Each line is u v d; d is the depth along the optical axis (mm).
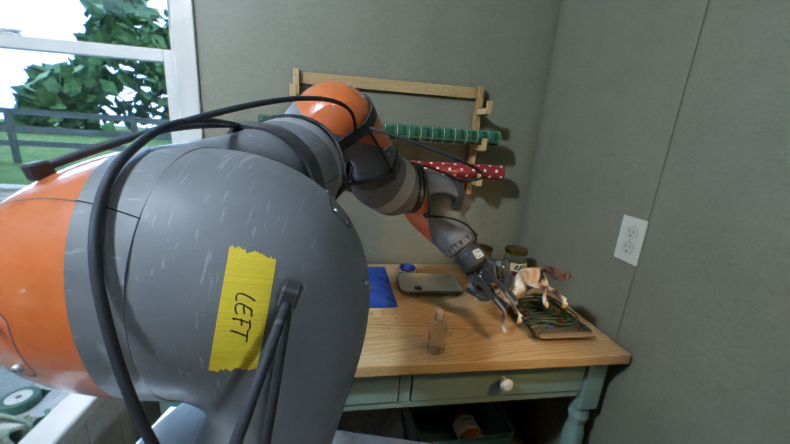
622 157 852
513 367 757
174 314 161
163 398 192
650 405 761
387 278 1124
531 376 819
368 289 243
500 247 1315
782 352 539
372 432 1164
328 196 238
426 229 850
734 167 611
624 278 834
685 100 700
